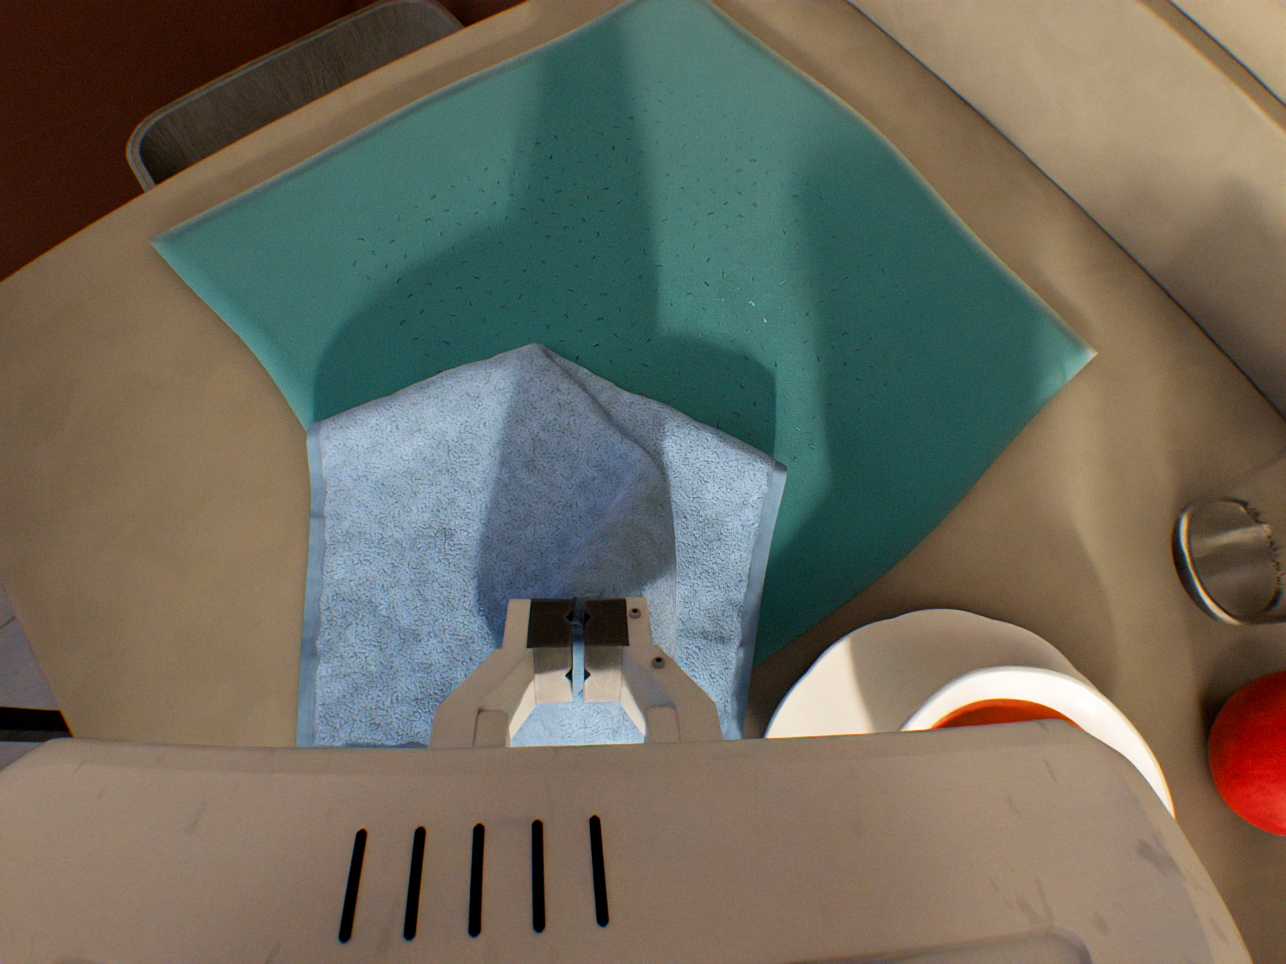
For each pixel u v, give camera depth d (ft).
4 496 0.836
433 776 0.363
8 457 0.853
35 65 2.852
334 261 0.975
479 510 0.852
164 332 0.933
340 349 0.931
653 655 0.486
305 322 0.939
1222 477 1.018
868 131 1.150
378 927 0.296
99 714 0.766
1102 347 1.073
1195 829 0.840
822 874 0.333
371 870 0.318
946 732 0.413
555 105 1.105
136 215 0.991
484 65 1.143
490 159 1.059
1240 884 0.819
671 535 0.765
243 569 0.841
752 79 1.164
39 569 0.812
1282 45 0.812
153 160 2.405
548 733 0.602
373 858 0.323
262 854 0.317
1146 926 0.304
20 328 0.914
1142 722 0.882
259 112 2.628
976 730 0.415
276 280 0.956
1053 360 1.034
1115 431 1.024
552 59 1.138
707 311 1.009
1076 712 0.695
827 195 1.097
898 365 1.007
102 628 0.799
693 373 0.974
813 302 1.031
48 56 2.869
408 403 0.862
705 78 1.155
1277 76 0.844
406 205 1.018
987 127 1.207
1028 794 0.375
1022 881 0.332
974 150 1.184
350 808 0.343
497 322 0.971
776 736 0.781
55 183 3.396
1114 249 1.144
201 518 0.856
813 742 0.402
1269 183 0.885
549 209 1.041
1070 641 0.910
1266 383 1.057
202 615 0.818
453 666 0.797
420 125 1.068
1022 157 1.192
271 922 0.291
